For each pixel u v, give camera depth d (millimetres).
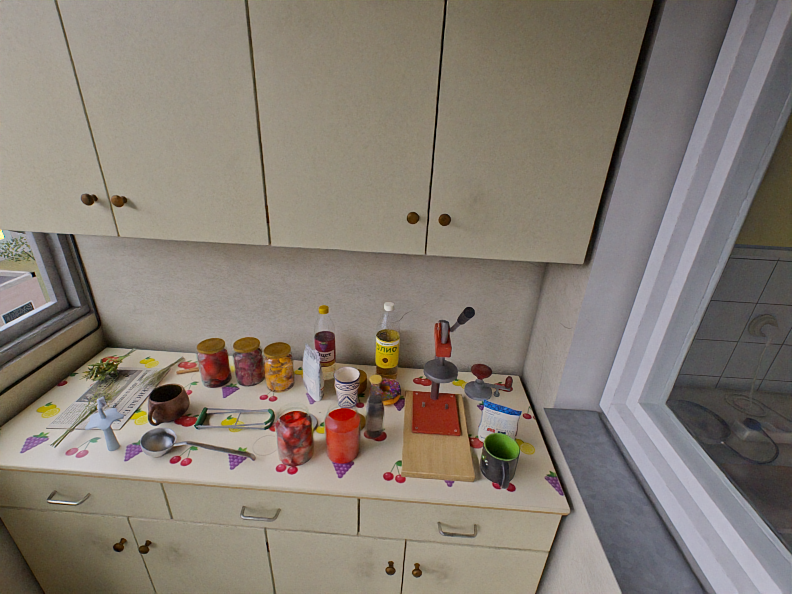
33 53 819
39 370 1230
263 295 1372
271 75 812
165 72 820
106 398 1156
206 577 1182
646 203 879
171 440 1072
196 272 1349
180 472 993
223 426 1120
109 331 1474
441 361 1081
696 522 747
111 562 1177
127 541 1127
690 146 813
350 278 1326
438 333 1078
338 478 998
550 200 888
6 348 1147
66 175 925
